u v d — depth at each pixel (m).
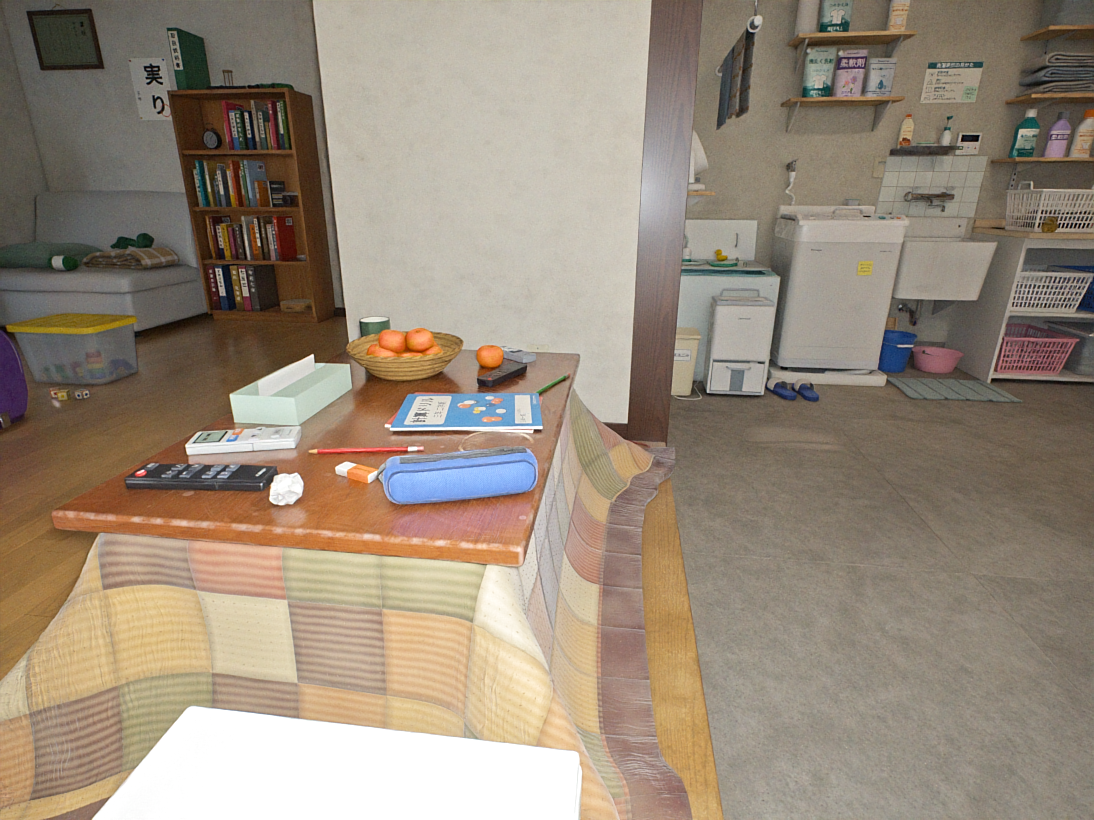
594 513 1.453
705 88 3.695
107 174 3.853
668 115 1.642
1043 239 3.248
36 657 0.756
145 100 3.663
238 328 3.602
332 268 3.867
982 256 3.409
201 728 0.389
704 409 3.079
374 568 0.720
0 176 3.629
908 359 4.047
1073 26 3.152
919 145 3.556
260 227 3.619
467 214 1.803
